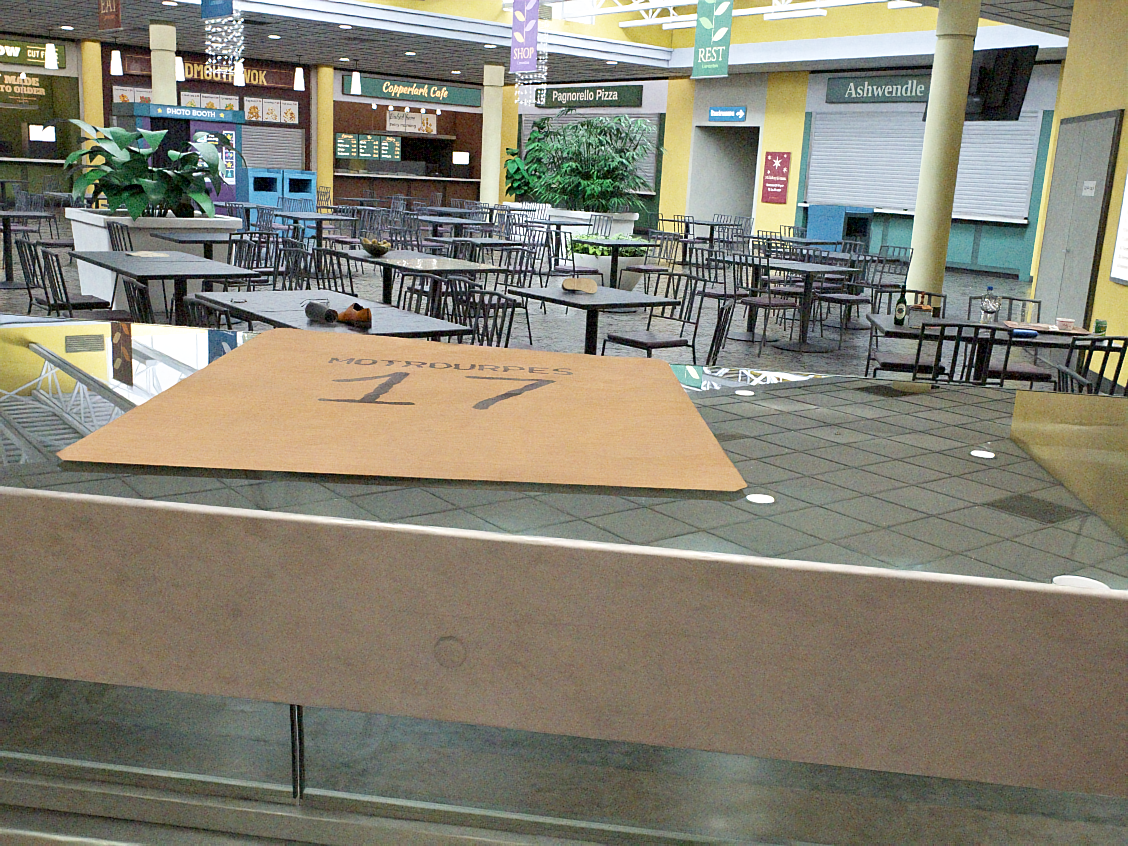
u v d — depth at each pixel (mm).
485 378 475
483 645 279
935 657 265
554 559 271
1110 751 264
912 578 261
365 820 954
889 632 265
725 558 266
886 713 269
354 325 4968
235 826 966
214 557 283
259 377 450
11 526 288
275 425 373
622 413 421
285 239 8373
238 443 347
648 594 270
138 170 9988
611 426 399
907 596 262
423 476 321
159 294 10066
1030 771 268
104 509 284
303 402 410
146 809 973
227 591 284
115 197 9763
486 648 279
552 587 273
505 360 521
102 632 292
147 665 292
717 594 268
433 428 381
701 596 269
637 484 324
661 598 270
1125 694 261
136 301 5270
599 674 276
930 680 266
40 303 7377
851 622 265
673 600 270
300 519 278
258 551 281
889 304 6982
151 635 290
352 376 463
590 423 402
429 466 330
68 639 293
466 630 278
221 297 5694
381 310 5541
